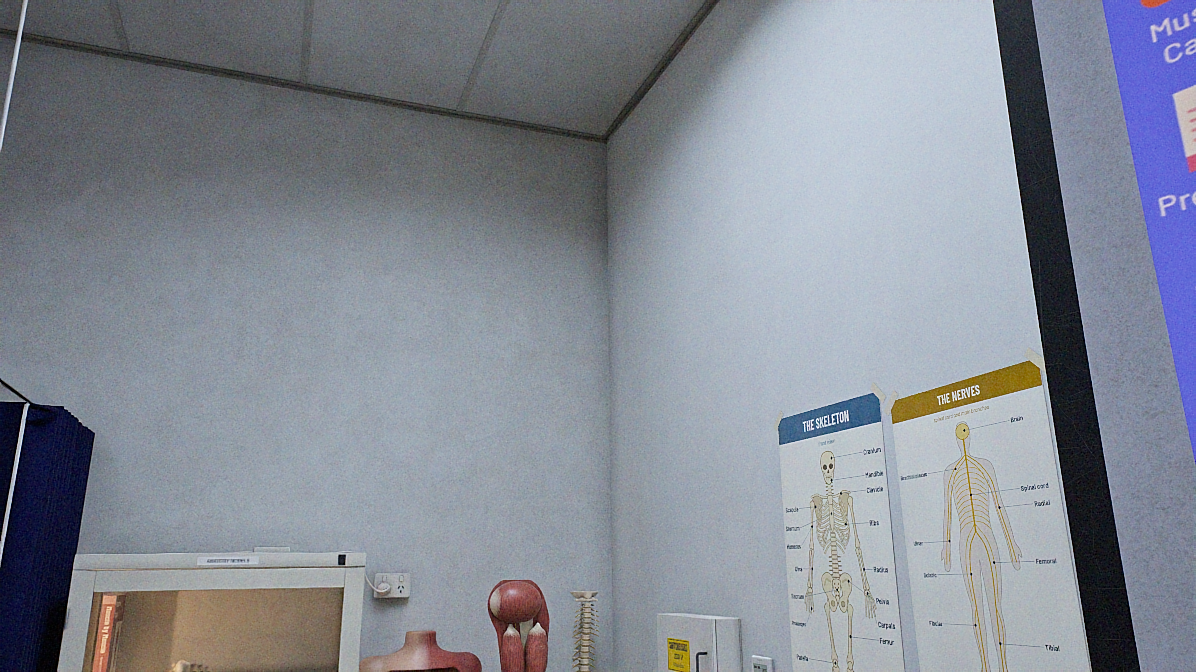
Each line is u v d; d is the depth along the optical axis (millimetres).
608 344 3560
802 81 2340
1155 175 840
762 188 2492
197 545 2856
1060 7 950
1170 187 827
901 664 1794
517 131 3658
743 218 2582
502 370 3372
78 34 3052
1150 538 803
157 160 3115
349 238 3289
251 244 3157
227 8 2915
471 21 2986
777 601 2243
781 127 2422
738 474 2484
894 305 1908
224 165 3194
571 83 3368
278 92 3334
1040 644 1483
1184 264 808
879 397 1926
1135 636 804
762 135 2518
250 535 2918
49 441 2283
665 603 2862
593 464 3407
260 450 2994
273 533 2944
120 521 2798
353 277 3257
